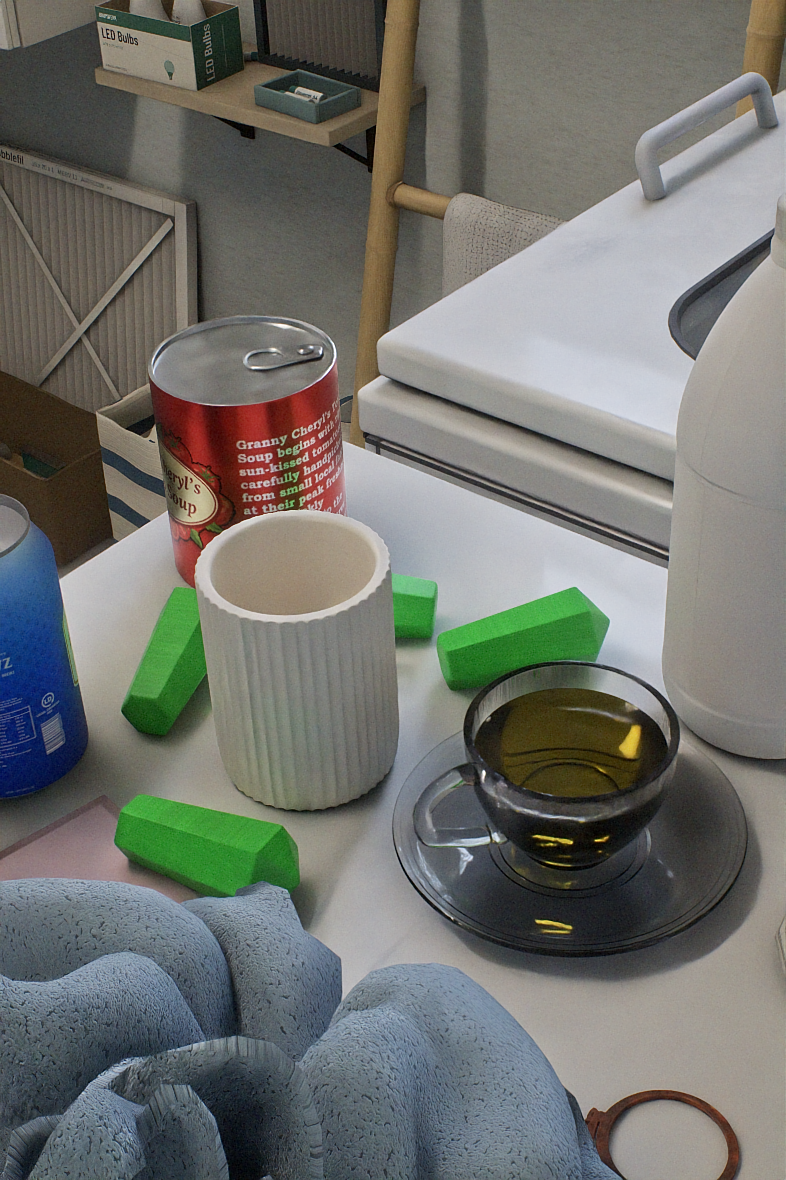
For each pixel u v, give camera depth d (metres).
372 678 0.679
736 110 1.548
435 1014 0.506
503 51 1.845
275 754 0.687
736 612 0.669
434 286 2.084
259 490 0.786
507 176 1.926
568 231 1.078
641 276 1.023
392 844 0.689
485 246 1.767
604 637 0.764
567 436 0.915
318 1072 0.475
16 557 0.659
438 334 0.974
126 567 0.853
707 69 1.696
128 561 0.857
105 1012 0.490
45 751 0.703
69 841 0.694
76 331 2.520
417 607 0.783
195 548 0.817
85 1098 0.419
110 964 0.501
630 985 0.625
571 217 1.897
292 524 0.705
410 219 2.055
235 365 0.795
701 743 0.730
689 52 1.700
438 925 0.653
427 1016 0.505
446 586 0.829
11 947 0.550
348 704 0.677
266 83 1.899
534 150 1.884
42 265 2.515
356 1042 0.478
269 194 2.191
